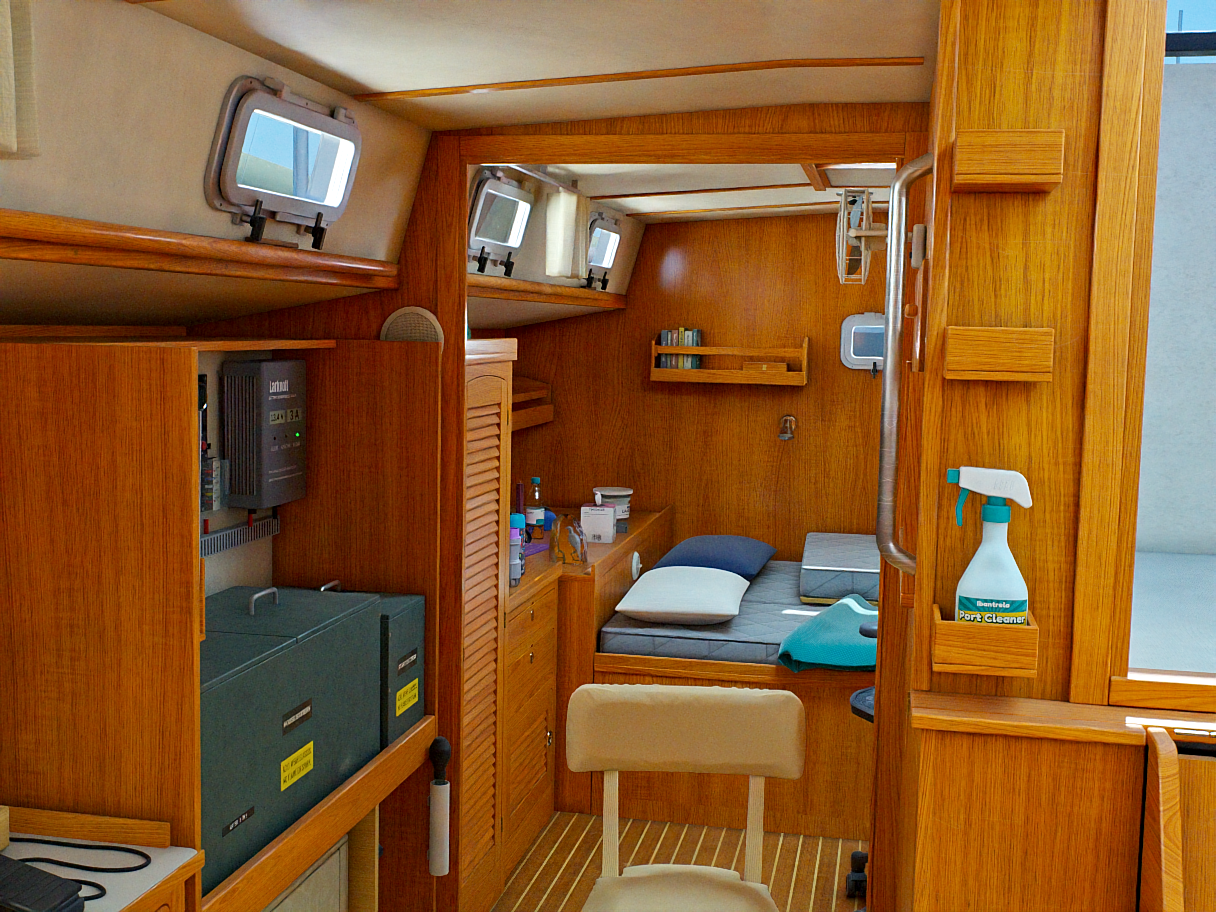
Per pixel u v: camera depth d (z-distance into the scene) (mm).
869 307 5355
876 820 2894
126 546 1952
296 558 3050
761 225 5412
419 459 2970
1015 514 1666
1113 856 1582
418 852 3052
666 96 2652
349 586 3030
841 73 2461
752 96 2691
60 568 1977
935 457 1676
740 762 2614
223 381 2787
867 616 4371
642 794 4174
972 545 1680
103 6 1741
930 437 1675
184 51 1949
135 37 1827
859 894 3661
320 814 2411
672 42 2174
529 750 3926
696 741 2628
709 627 4223
